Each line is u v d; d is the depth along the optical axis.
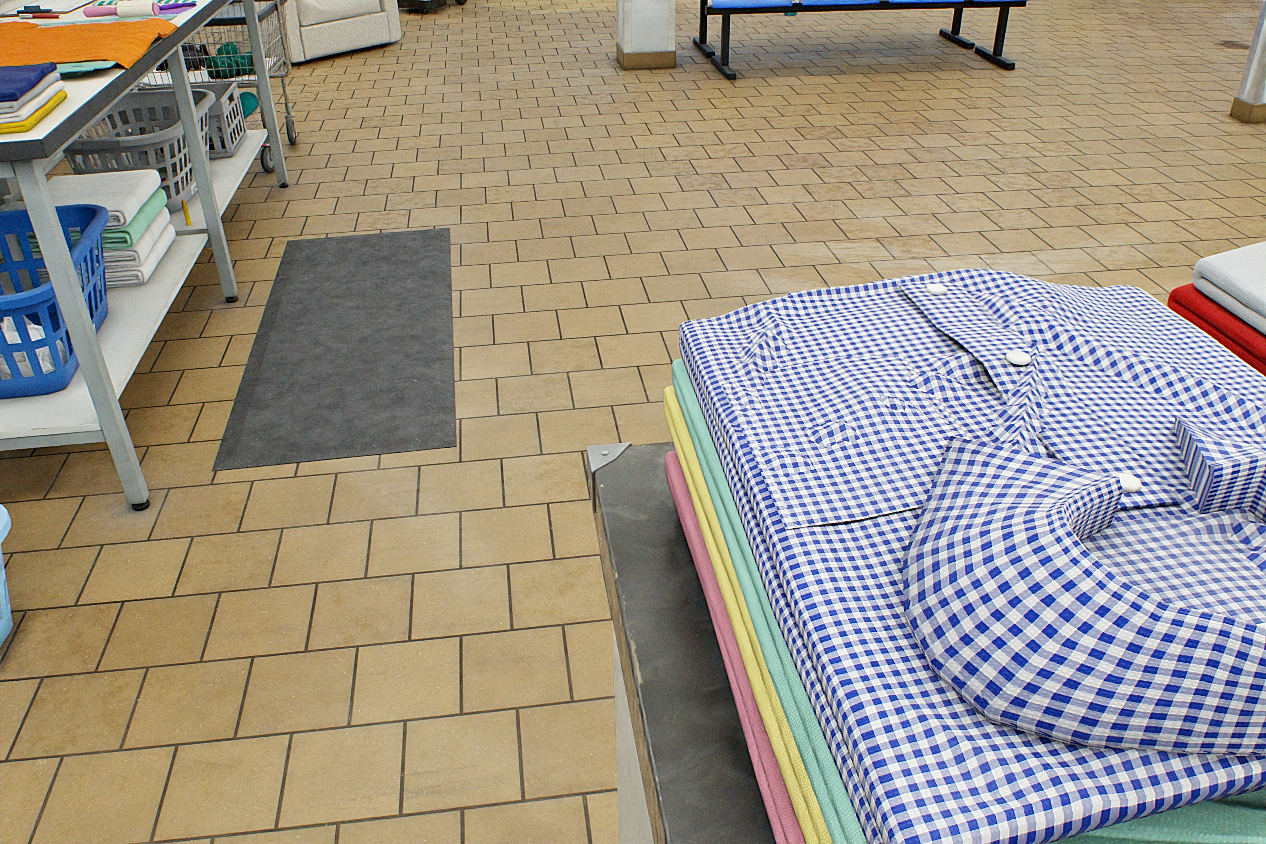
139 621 2.005
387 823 1.605
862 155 4.484
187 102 2.908
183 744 1.741
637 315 3.145
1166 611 0.245
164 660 1.913
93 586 2.096
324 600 2.056
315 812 1.623
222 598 2.063
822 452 0.383
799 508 0.353
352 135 4.853
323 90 5.620
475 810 1.626
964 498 0.332
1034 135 4.740
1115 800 0.238
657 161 4.435
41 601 2.056
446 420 2.627
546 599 2.053
